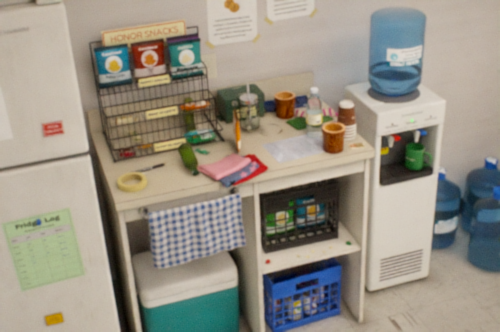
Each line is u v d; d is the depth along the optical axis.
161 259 2.732
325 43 3.288
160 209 2.704
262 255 3.092
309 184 3.577
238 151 2.858
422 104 3.064
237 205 2.730
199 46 2.970
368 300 3.444
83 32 2.918
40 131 2.227
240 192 2.783
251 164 2.723
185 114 3.069
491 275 3.561
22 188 2.294
